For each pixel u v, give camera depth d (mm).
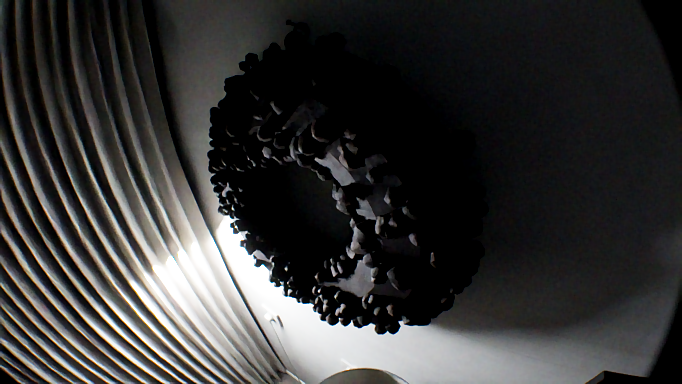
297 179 362
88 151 467
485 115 156
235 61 334
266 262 388
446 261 169
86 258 477
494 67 132
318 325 577
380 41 188
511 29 106
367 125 159
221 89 392
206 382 902
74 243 439
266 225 370
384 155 159
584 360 111
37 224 335
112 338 509
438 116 187
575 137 102
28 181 335
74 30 309
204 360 844
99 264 471
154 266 612
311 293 331
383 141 157
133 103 523
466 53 143
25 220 323
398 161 156
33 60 273
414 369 382
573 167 111
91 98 429
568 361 133
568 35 73
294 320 682
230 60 340
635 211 65
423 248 169
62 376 332
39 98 321
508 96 134
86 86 398
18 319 263
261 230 362
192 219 762
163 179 618
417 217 145
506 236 180
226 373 1026
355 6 183
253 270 700
